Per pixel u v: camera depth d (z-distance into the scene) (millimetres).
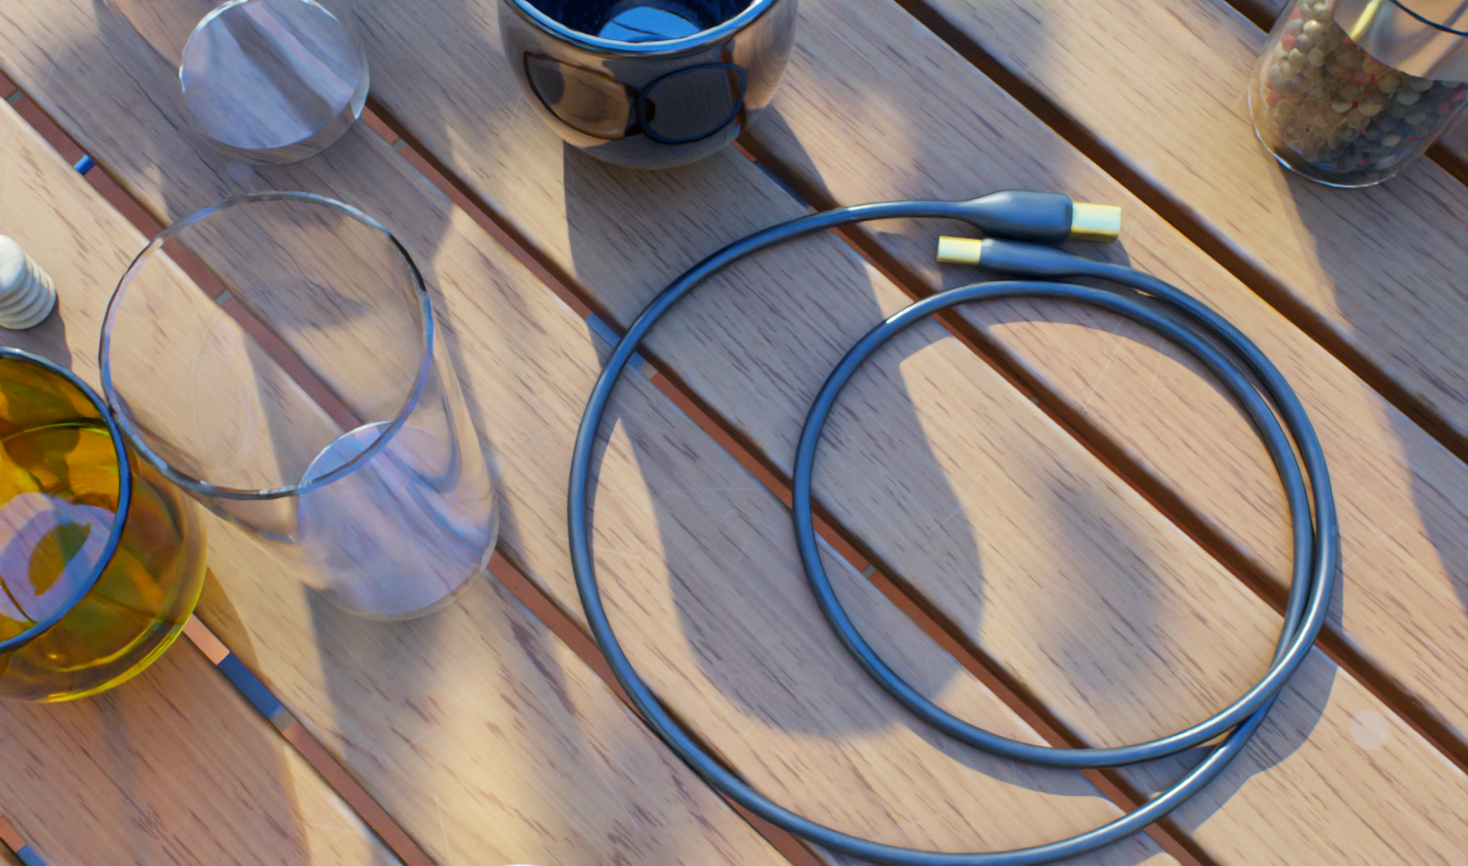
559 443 475
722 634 458
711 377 481
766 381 481
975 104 508
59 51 512
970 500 470
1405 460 474
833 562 465
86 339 484
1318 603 453
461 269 491
